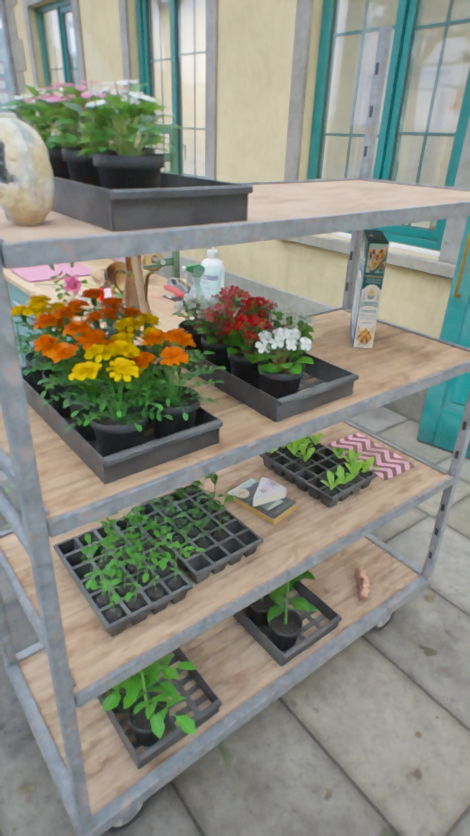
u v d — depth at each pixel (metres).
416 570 1.999
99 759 1.385
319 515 1.556
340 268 3.667
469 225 2.668
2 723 1.670
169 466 1.001
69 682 1.011
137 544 1.174
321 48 3.430
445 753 1.633
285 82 3.628
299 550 1.424
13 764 1.568
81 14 5.426
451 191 1.459
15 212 0.766
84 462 1.000
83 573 1.296
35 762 1.573
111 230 0.774
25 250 0.660
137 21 4.860
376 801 1.511
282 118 3.728
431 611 2.103
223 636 1.720
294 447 1.746
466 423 1.666
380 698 1.776
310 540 1.460
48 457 1.016
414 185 1.580
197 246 0.808
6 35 6.752
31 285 2.719
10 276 2.858
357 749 1.631
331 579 1.952
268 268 4.239
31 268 2.993
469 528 2.553
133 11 4.832
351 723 1.699
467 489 2.833
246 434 1.115
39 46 6.474
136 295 2.296
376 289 1.503
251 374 1.258
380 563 2.033
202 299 1.389
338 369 1.313
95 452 0.936
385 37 1.553
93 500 0.904
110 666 1.106
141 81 5.045
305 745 1.635
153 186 0.806
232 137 4.171
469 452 3.070
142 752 1.349
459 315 2.844
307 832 1.441
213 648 1.679
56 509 0.880
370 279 1.492
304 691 1.787
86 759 1.385
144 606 1.210
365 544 2.123
